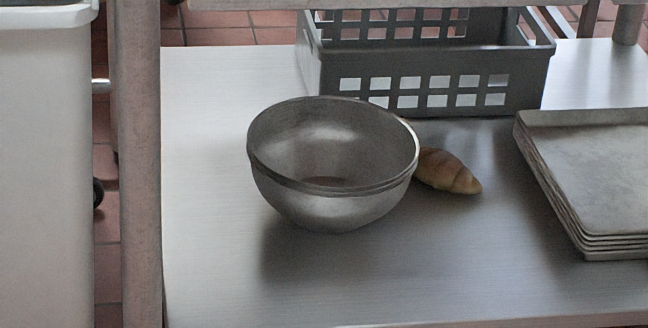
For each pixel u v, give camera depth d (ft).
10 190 4.400
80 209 4.521
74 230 4.559
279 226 5.638
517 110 6.632
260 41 8.824
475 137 6.426
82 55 4.168
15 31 4.042
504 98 6.584
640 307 5.314
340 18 7.037
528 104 6.622
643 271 5.535
